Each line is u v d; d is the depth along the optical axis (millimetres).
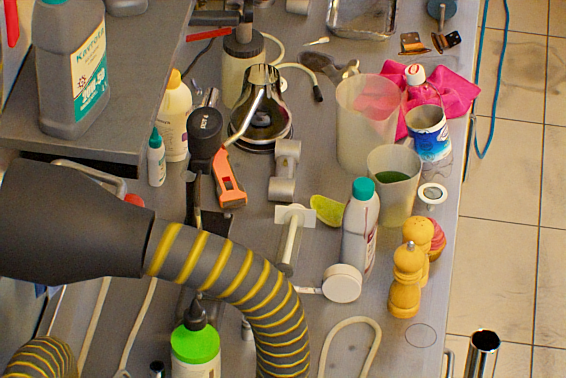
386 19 3025
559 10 4591
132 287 2483
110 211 1736
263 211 2621
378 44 2968
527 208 3955
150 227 1765
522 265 3804
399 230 2597
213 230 2573
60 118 1906
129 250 1730
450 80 2885
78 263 1728
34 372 1831
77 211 1717
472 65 2930
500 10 4579
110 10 2110
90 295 2467
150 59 2049
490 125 4190
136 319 2433
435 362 2386
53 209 1707
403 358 2390
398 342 2414
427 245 2444
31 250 1711
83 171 1839
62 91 1874
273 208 2627
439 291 2497
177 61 2911
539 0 4625
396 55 2945
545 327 3655
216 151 2419
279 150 2683
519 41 4471
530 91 4304
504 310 3692
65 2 1797
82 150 1921
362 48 2957
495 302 3711
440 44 2958
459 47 2970
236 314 2448
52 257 1713
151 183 2654
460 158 2735
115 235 1728
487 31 4501
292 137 2757
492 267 3797
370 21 3018
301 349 1839
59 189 1720
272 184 2612
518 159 4092
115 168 2073
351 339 2416
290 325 1806
